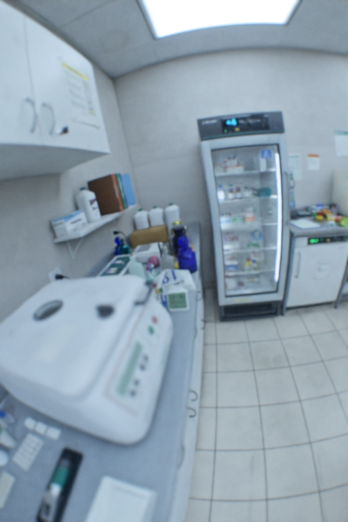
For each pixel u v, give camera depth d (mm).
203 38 971
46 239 796
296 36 763
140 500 212
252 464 682
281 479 550
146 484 246
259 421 906
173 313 760
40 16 444
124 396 295
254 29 794
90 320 373
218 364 1404
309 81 1087
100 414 256
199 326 1298
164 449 315
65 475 246
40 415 407
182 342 611
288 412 888
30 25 241
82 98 566
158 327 485
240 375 1259
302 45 862
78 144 570
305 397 929
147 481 252
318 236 1268
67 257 933
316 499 374
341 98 1055
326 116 1213
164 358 473
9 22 179
